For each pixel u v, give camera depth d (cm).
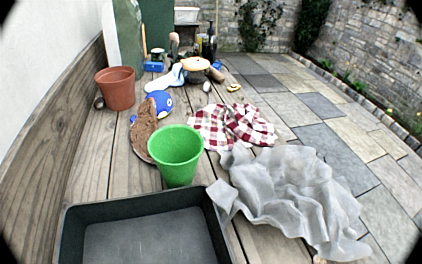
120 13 46.4
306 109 222.4
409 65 195.1
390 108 224.4
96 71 55.9
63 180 29.3
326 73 310.1
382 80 242.2
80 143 38.5
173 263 23.0
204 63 59.0
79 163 34.3
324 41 341.3
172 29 93.0
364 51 263.0
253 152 41.5
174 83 60.8
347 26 282.3
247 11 320.8
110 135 41.4
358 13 254.5
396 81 219.9
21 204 17.4
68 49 39.8
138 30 54.9
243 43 363.4
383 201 124.3
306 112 217.0
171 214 28.6
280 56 383.7
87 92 46.9
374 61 249.4
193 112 51.0
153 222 27.2
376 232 104.4
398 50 206.3
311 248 25.6
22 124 22.4
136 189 31.7
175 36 75.0
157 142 28.8
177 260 23.3
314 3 289.9
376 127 208.9
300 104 230.3
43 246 19.3
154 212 28.0
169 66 74.2
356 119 217.8
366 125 209.6
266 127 45.7
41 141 24.2
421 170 152.9
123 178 33.1
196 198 29.0
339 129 196.8
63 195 28.3
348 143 178.7
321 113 218.9
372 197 127.6
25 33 22.6
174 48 65.7
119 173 33.8
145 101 44.0
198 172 35.9
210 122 46.7
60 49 35.6
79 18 46.1
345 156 163.2
